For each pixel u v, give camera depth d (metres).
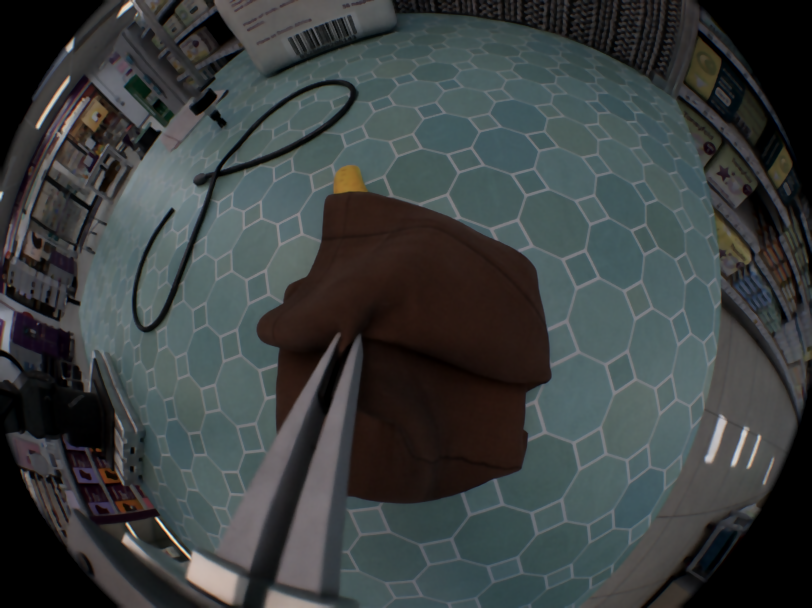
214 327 0.221
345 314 0.099
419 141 0.231
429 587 0.127
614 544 0.102
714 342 0.125
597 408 0.147
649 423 0.131
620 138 0.195
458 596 0.118
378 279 0.110
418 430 0.114
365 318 0.105
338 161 0.242
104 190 2.365
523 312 0.138
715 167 0.364
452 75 0.256
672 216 0.164
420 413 0.120
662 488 0.106
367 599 0.128
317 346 0.121
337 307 0.103
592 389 0.151
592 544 0.110
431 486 0.135
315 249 0.219
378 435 0.149
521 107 0.225
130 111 3.019
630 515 0.108
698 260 0.147
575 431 0.146
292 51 0.309
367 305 0.104
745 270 0.464
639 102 0.204
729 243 0.473
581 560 0.106
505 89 0.236
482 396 0.157
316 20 0.261
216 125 0.342
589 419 0.146
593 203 0.184
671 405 0.128
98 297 0.324
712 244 0.144
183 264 0.249
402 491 0.136
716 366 0.666
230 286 0.229
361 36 0.320
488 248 0.148
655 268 0.159
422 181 0.217
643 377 0.142
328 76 0.304
